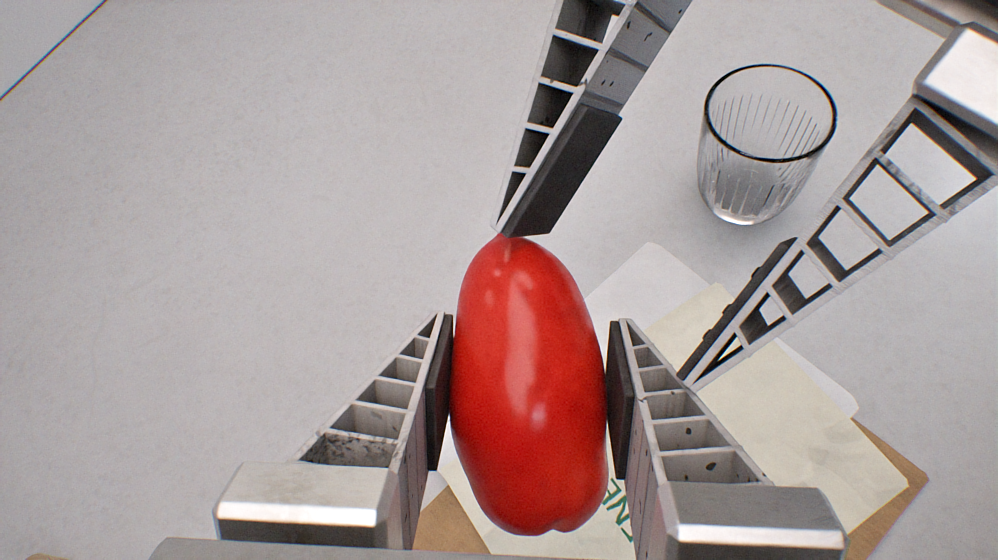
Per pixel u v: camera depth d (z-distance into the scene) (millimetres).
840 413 424
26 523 448
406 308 495
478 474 150
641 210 514
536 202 147
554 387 146
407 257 516
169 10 682
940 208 108
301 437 457
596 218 515
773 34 584
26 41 647
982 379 429
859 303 462
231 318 506
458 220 527
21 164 603
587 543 405
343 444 120
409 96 593
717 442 124
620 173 532
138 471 458
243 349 493
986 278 461
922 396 428
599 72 135
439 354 148
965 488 401
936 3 111
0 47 629
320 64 623
